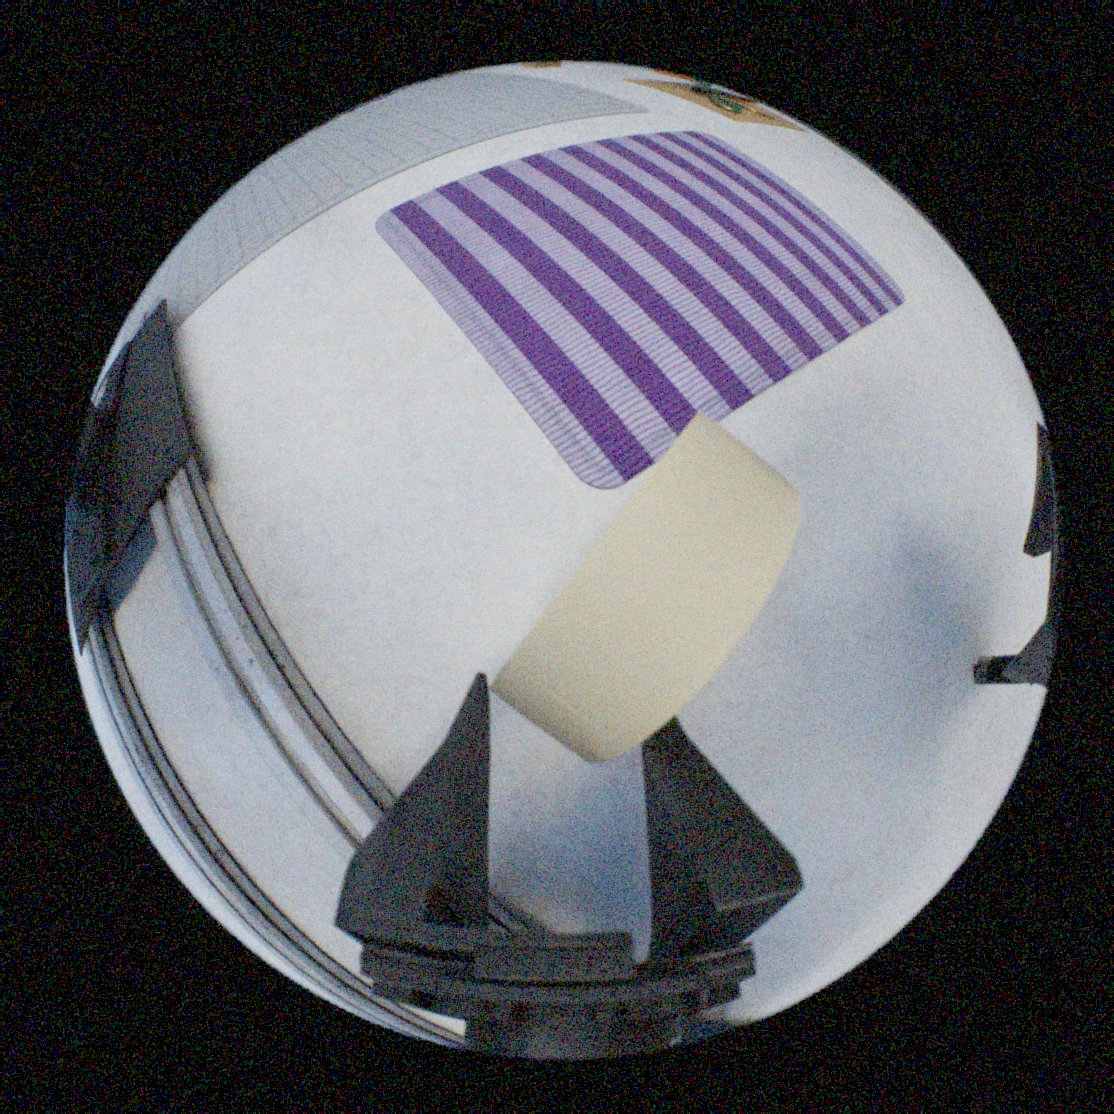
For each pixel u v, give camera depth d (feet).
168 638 0.626
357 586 0.664
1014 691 0.691
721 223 0.811
